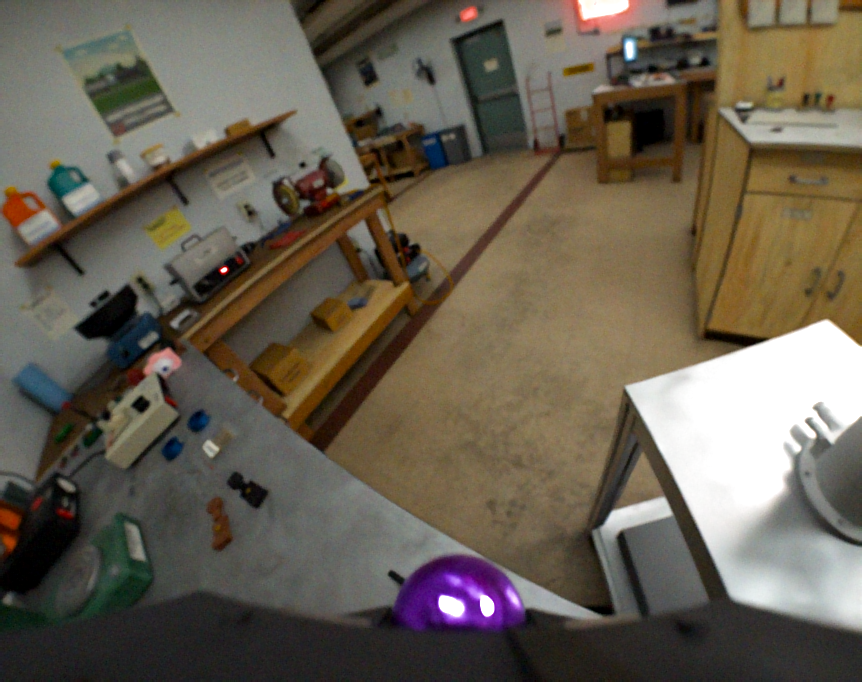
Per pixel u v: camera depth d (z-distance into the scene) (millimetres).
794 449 234
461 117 4975
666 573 551
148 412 490
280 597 245
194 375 657
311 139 1786
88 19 734
